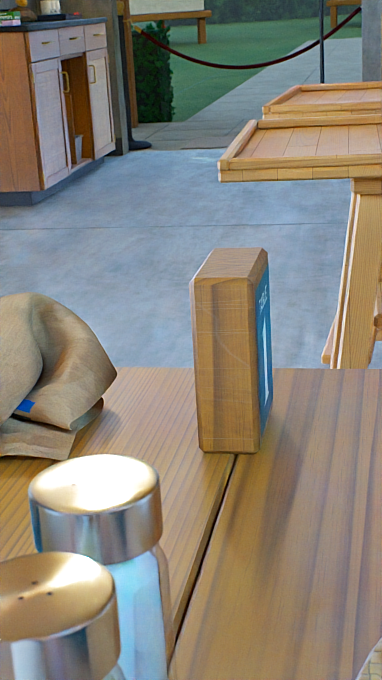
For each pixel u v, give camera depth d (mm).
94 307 3517
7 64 5170
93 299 3614
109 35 6767
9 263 4204
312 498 479
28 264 4168
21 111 5234
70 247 4420
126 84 7229
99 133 6383
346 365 1404
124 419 584
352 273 1375
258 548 439
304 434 549
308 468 510
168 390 623
